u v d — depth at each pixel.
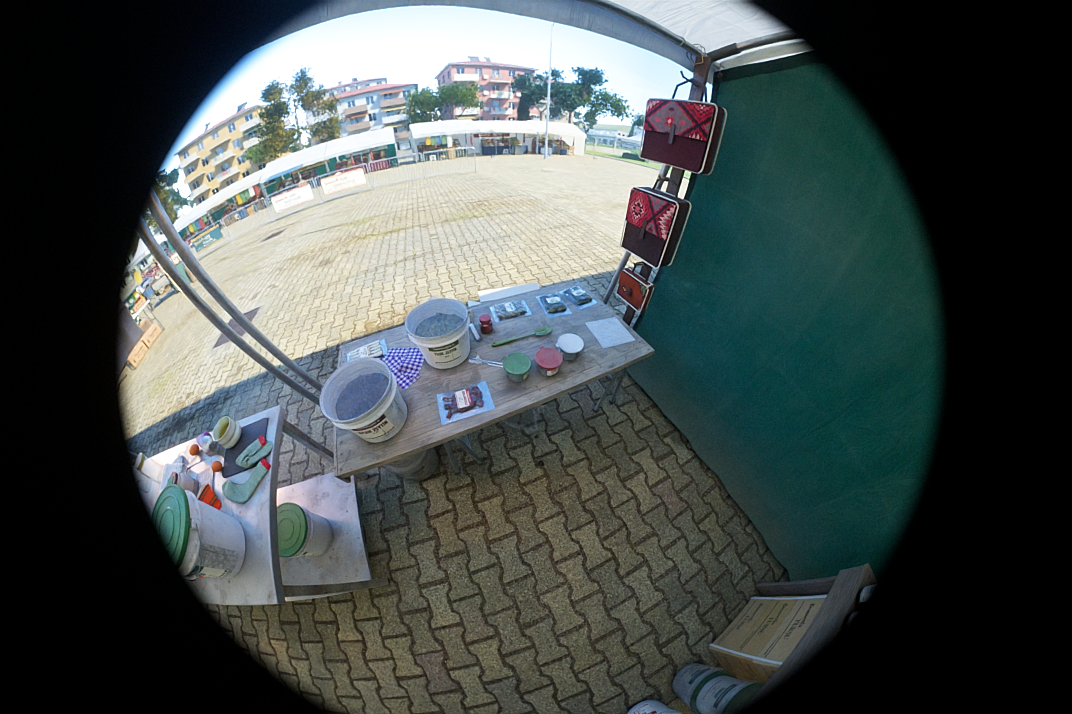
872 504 0.408
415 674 0.581
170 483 0.229
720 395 1.160
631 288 1.253
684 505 1.200
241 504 0.435
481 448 1.445
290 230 5.007
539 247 3.465
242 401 1.483
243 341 0.672
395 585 0.887
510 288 2.408
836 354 0.584
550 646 0.743
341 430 0.840
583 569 1.003
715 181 0.803
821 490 0.656
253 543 0.373
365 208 5.585
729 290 0.964
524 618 0.838
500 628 0.800
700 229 0.966
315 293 2.623
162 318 2.460
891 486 0.343
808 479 0.724
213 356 1.808
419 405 0.945
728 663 0.492
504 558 1.036
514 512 1.199
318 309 2.383
